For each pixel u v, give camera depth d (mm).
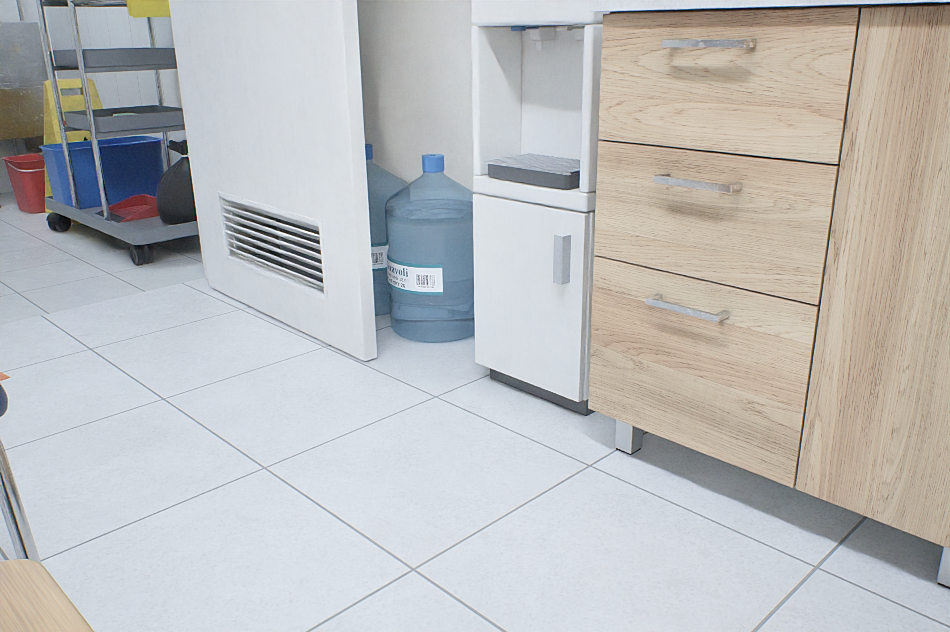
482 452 1636
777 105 1172
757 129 1202
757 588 1232
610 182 1416
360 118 1885
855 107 1097
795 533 1363
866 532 1364
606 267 1470
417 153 2442
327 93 1905
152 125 3090
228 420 1784
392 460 1610
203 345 2211
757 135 1204
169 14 2706
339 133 1908
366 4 2441
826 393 1227
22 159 3921
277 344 2211
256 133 2204
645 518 1410
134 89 3748
